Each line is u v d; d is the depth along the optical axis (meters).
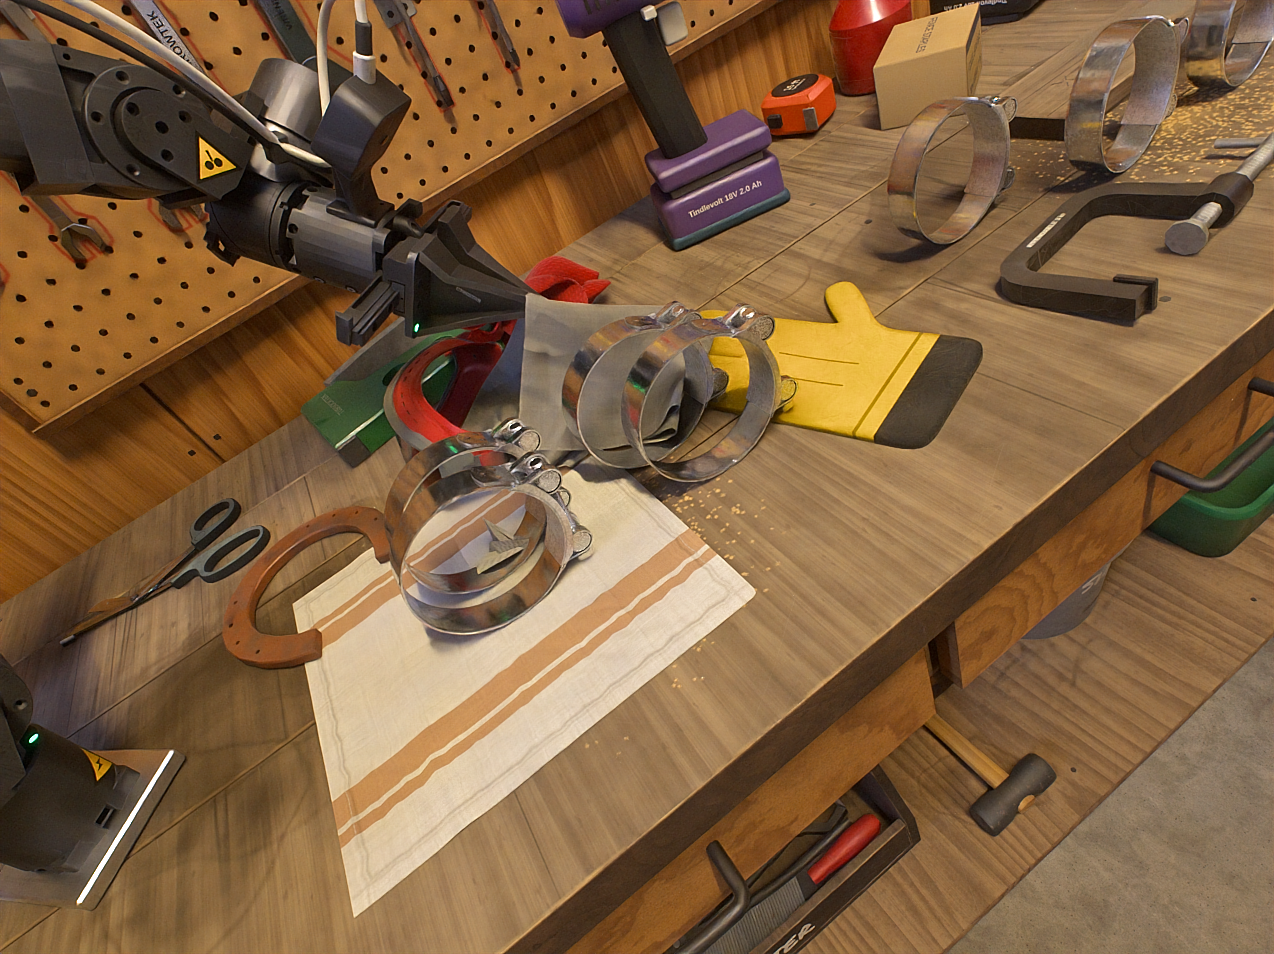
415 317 0.431
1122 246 0.450
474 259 0.442
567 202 0.778
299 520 0.577
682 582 0.384
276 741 0.413
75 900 0.367
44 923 0.380
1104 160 0.480
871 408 0.419
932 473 0.377
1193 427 0.468
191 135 0.371
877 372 0.440
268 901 0.340
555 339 0.455
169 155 0.367
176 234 0.597
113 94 0.349
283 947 0.320
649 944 0.414
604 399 0.492
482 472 0.369
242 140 0.391
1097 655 0.959
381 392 0.625
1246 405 0.496
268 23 0.565
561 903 0.291
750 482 0.421
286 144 0.401
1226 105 0.517
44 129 0.333
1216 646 0.914
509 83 0.672
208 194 0.384
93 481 0.672
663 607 0.377
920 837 0.876
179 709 0.465
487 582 0.432
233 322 0.644
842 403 0.432
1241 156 0.470
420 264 0.411
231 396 0.698
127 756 0.431
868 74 0.759
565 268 0.655
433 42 0.627
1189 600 0.966
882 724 0.436
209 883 0.359
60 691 0.528
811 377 0.461
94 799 0.389
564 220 0.785
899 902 0.844
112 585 0.614
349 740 0.391
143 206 0.578
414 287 0.413
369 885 0.325
